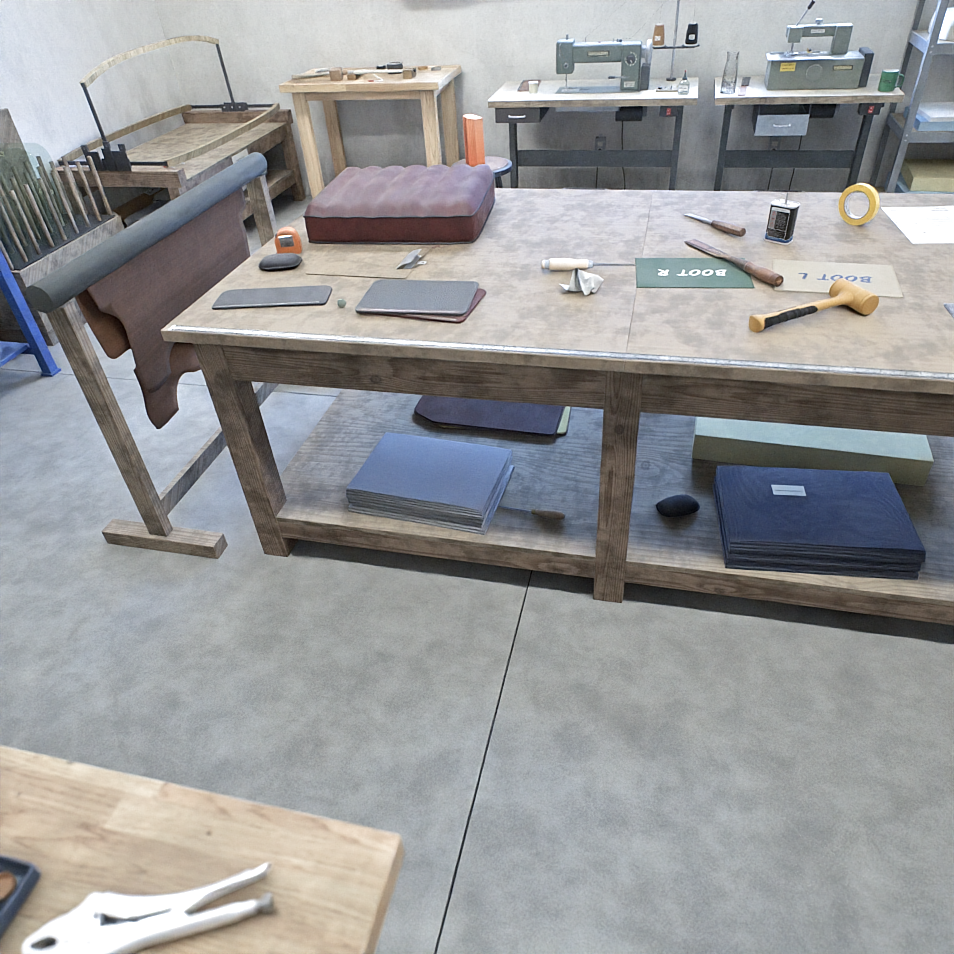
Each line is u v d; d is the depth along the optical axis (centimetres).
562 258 201.6
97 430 312.6
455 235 222.3
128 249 214.4
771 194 242.1
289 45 491.4
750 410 168.7
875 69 423.0
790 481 215.5
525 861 162.0
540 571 231.2
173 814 82.0
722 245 210.7
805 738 180.9
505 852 163.8
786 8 415.2
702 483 232.5
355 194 231.8
